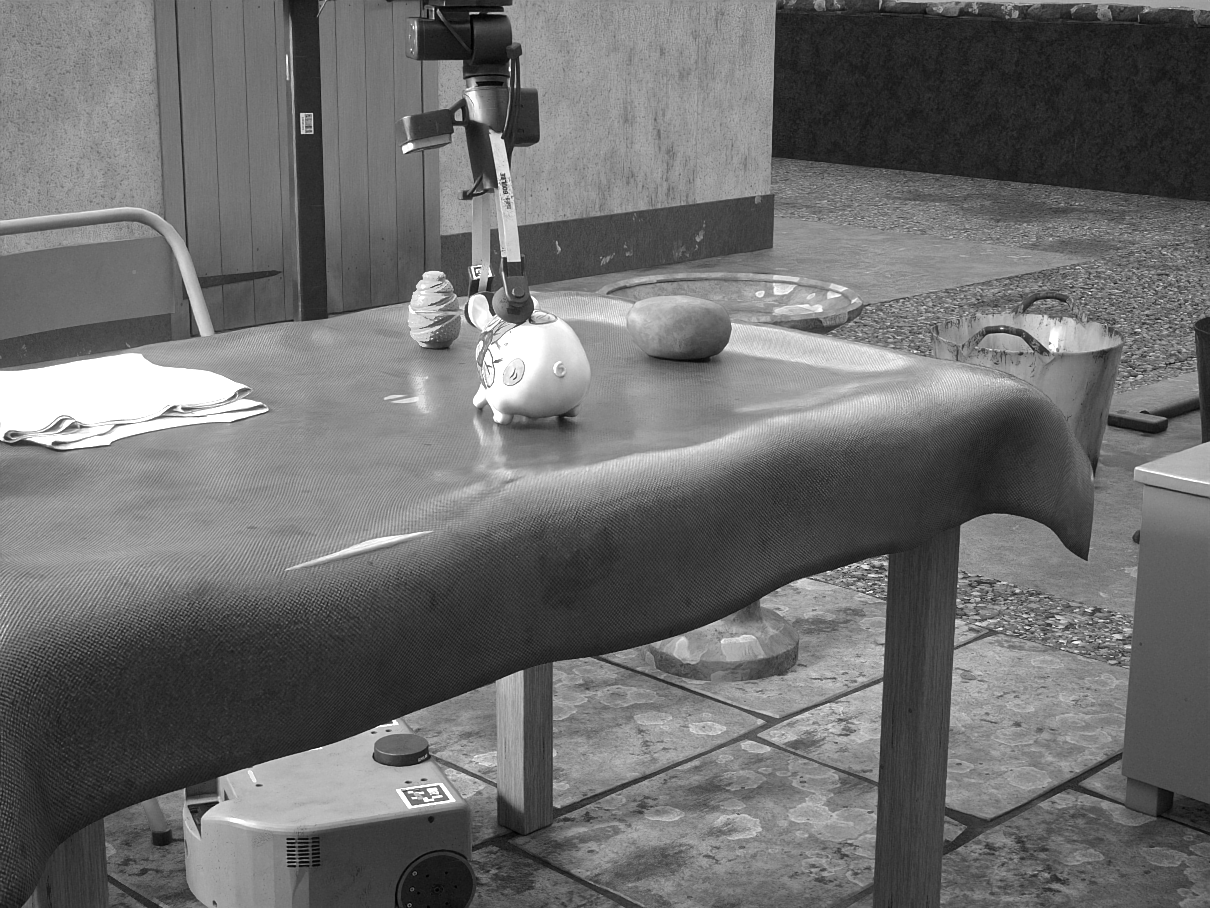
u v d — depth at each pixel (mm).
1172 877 2569
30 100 5523
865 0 10801
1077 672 3296
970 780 2866
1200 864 2606
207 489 1647
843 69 10939
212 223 6014
